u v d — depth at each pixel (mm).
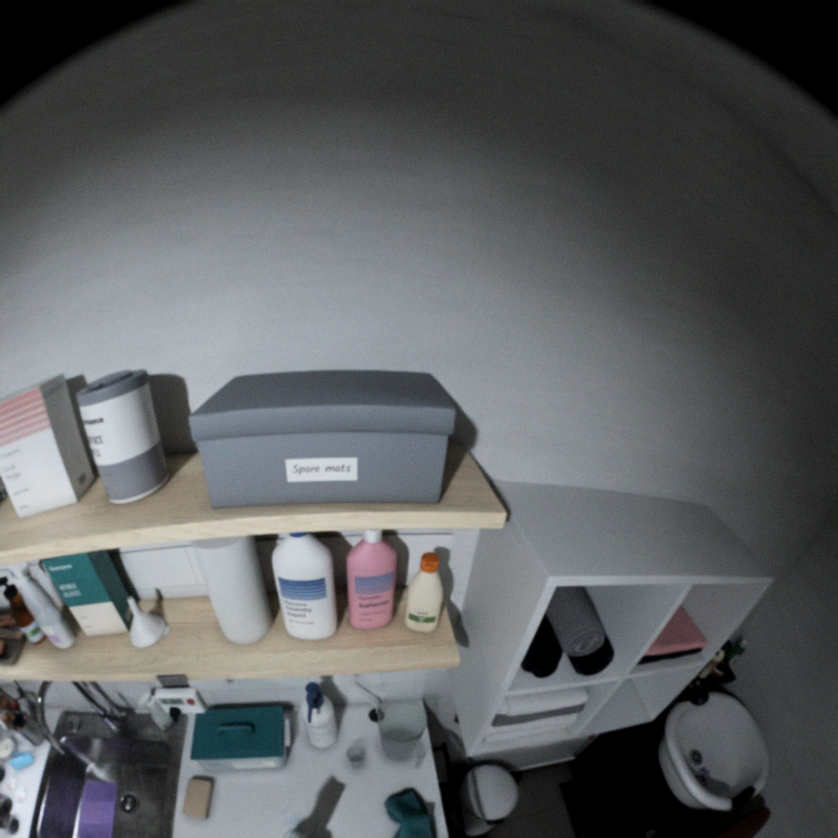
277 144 231
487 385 548
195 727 940
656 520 662
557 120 216
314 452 396
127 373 342
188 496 445
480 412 582
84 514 412
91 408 325
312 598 632
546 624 714
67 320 321
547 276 417
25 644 607
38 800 746
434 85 181
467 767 1735
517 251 389
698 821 1472
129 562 663
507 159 277
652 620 653
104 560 585
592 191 305
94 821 891
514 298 444
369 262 389
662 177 261
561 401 577
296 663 670
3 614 644
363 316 447
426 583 662
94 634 652
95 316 337
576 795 1821
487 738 898
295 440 382
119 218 242
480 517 464
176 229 288
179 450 538
